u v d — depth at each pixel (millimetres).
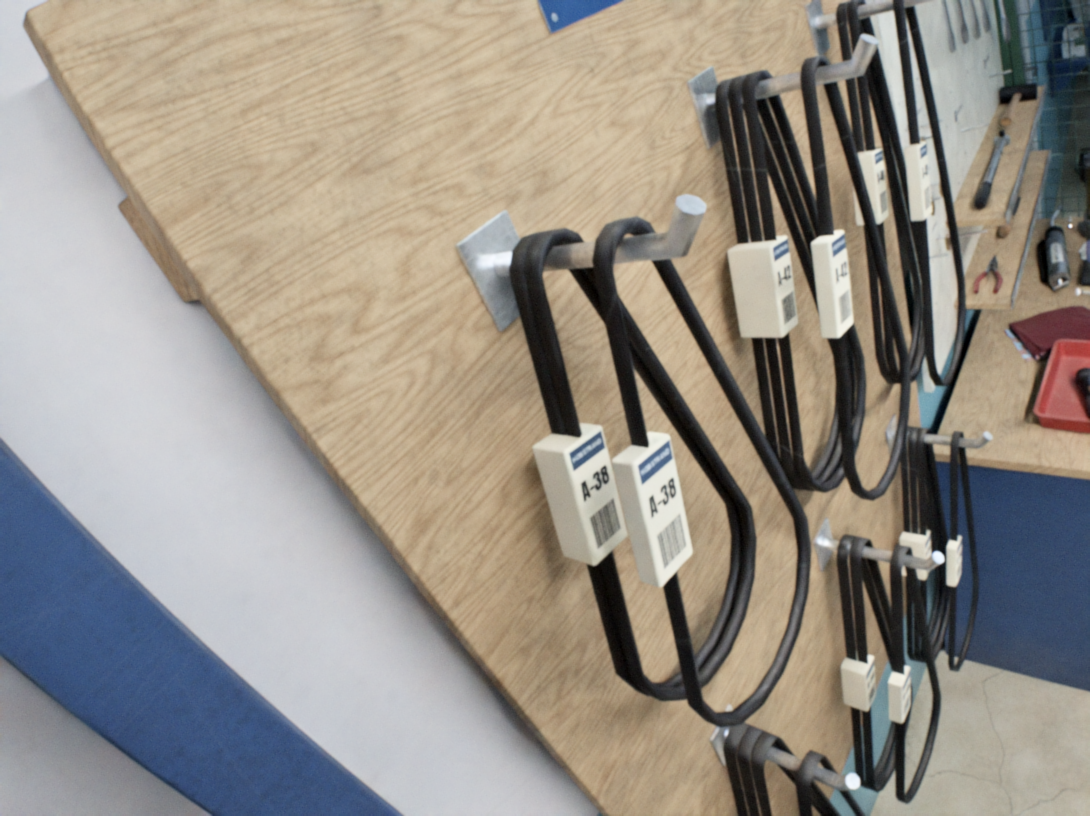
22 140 273
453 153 395
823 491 731
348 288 354
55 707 304
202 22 281
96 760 320
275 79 311
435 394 403
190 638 272
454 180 398
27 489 221
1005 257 1441
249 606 382
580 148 477
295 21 314
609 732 574
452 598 428
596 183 493
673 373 594
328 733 428
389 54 356
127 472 326
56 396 298
